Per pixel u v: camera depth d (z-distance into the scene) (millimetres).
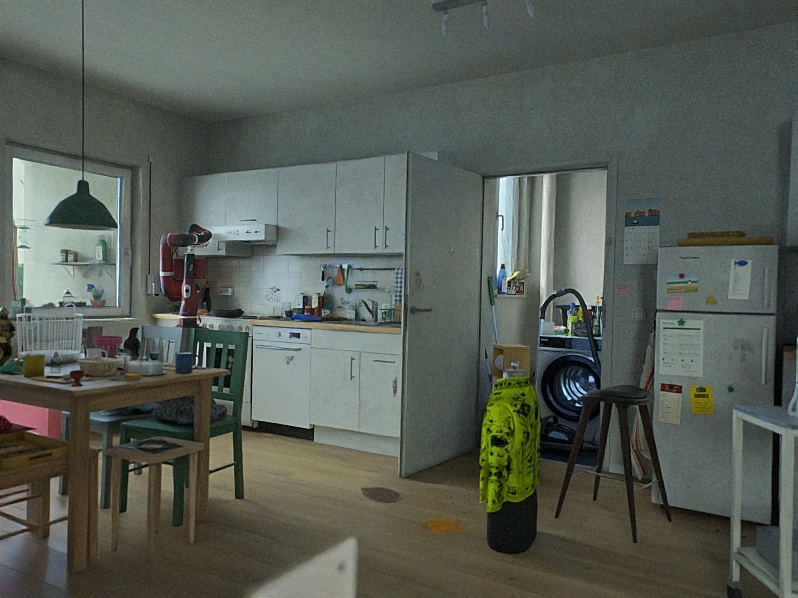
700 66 3876
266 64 4455
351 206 4819
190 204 5743
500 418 2722
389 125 5028
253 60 4385
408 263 3858
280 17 3684
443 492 3635
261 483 3729
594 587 2518
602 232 5335
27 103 4651
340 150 5280
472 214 4474
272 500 3438
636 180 4064
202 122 6027
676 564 2760
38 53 4403
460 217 4339
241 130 5865
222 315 5218
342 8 3545
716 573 2687
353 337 4486
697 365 3316
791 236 3355
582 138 4240
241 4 3534
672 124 3955
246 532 2987
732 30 3757
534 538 2957
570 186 5474
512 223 5512
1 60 4498
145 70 4662
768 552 2293
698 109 3881
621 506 3483
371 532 3016
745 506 3212
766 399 3161
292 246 5125
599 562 2753
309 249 5034
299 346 4754
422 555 2770
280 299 5619
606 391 3130
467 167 4677
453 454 4355
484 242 4652
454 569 2640
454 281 4299
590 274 5387
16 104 4587
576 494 3666
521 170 4445
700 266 3308
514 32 3815
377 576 2559
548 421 4718
